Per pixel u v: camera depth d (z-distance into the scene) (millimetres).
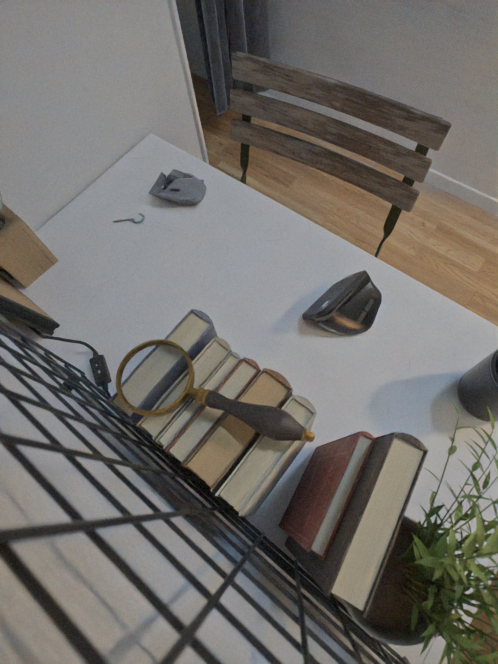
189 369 387
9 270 657
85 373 632
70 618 95
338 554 309
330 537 341
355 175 755
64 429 349
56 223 761
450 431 552
